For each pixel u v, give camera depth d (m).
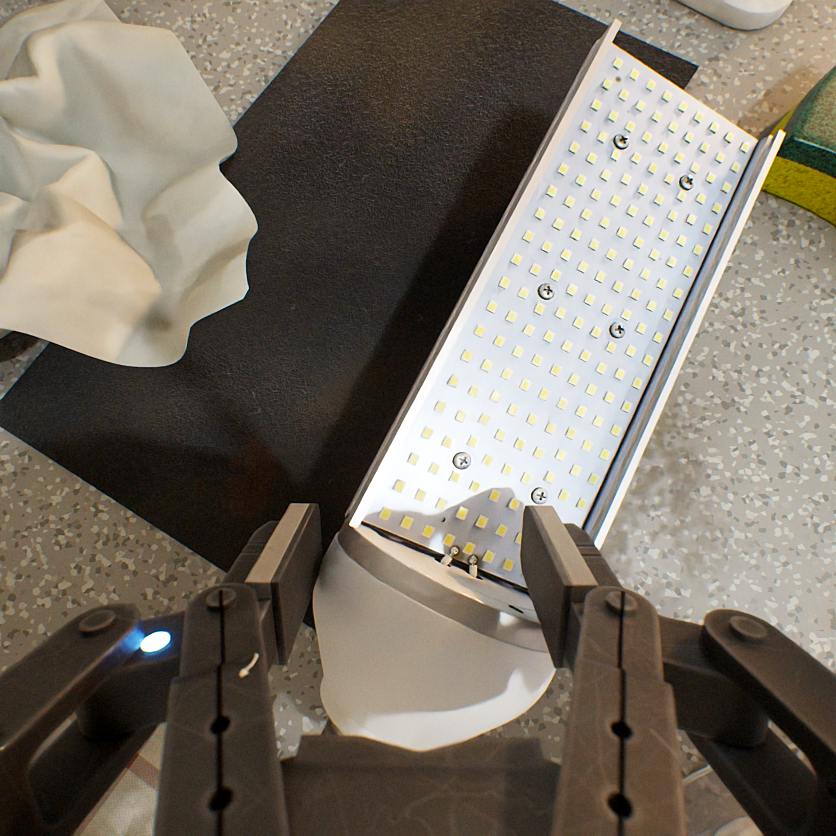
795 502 0.175
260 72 0.212
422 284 0.189
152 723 0.080
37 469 0.181
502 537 0.141
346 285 0.189
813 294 0.189
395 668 0.103
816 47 0.210
